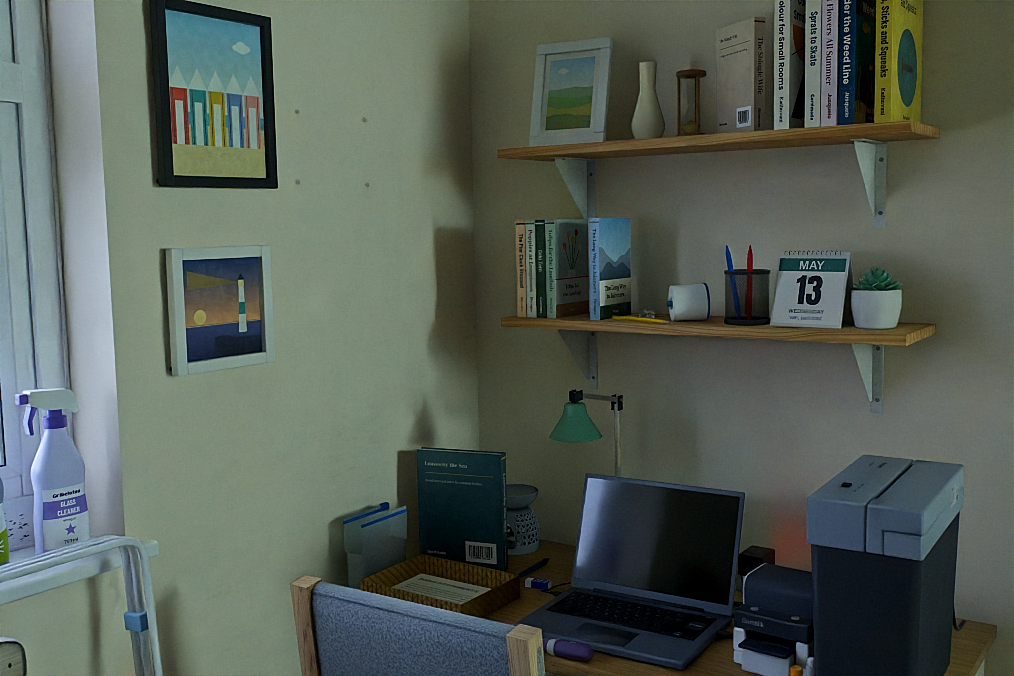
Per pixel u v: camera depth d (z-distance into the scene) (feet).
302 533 6.481
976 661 5.413
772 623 5.265
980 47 5.695
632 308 7.095
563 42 6.830
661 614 5.993
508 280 7.671
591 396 6.686
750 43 5.908
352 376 6.792
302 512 6.473
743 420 6.706
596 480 6.553
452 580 6.670
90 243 5.361
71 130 5.363
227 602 6.012
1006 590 5.885
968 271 5.840
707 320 6.440
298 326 6.379
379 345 6.995
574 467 7.493
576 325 6.595
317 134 6.443
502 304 7.723
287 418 6.336
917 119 5.821
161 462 5.597
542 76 6.878
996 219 5.731
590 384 7.339
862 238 6.160
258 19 5.891
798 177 6.347
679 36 6.707
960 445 5.953
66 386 5.569
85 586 5.253
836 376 6.329
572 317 6.842
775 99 5.714
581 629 5.796
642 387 7.109
